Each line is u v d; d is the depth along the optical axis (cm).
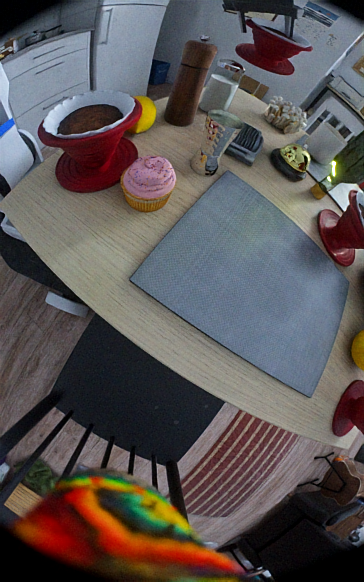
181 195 23.1
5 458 40.2
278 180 29.0
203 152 21.7
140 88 108.1
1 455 9.7
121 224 20.4
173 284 19.8
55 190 19.0
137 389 41.7
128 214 20.8
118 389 40.5
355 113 101.1
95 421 36.6
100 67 61.3
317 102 122.2
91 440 67.3
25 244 65.1
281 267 23.9
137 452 36.9
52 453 57.2
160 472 70.7
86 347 40.8
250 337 20.7
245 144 26.4
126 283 19.2
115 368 41.6
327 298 25.2
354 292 28.7
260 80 104.2
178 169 24.0
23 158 28.2
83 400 37.3
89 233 19.2
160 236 21.2
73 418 35.1
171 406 42.6
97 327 42.6
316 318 23.8
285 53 12.2
